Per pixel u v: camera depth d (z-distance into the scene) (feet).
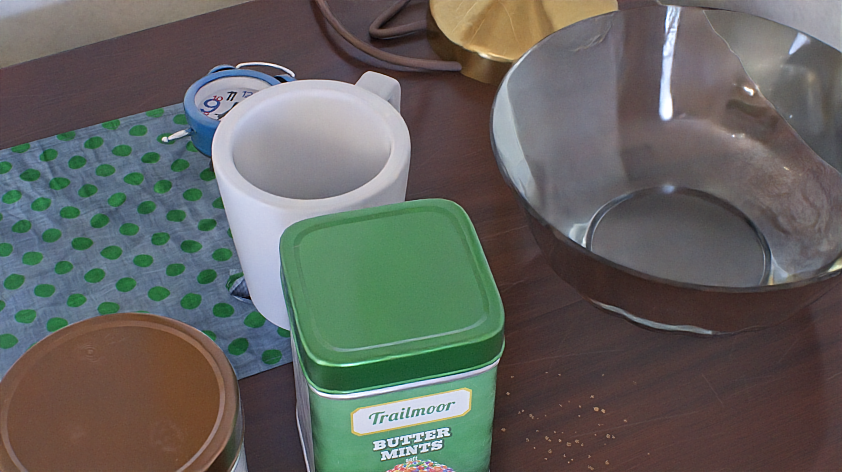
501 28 2.580
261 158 2.127
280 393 2.079
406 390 1.712
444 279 1.742
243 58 2.654
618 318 2.192
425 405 1.744
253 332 2.160
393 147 2.005
